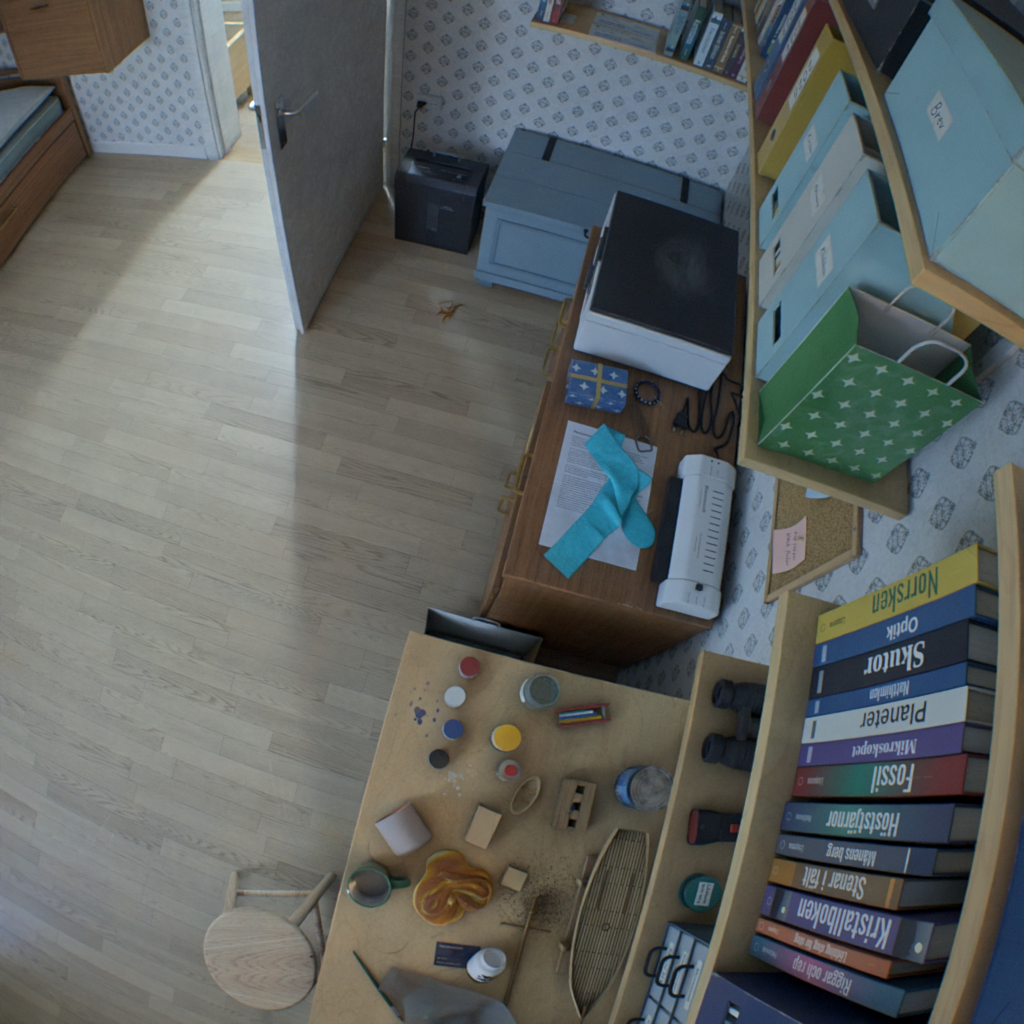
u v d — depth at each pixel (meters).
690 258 1.509
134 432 2.150
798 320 0.712
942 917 0.329
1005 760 0.279
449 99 2.203
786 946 0.461
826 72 0.756
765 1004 0.395
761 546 1.303
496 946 1.114
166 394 2.217
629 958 0.775
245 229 2.518
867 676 0.513
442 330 2.453
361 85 1.932
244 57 2.557
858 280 0.616
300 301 2.201
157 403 2.200
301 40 1.379
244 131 2.742
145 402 2.195
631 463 1.468
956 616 0.415
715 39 1.530
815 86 0.788
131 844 1.683
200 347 2.300
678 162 2.251
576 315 1.603
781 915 0.488
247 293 2.406
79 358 2.216
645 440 1.508
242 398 2.252
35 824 1.628
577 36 1.628
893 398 0.630
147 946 1.565
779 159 0.945
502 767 1.187
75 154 2.476
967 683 0.383
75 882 1.590
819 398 0.669
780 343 0.758
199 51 2.040
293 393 2.285
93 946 1.518
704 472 1.419
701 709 0.901
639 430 1.503
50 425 2.107
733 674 0.924
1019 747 0.278
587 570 1.384
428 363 2.396
